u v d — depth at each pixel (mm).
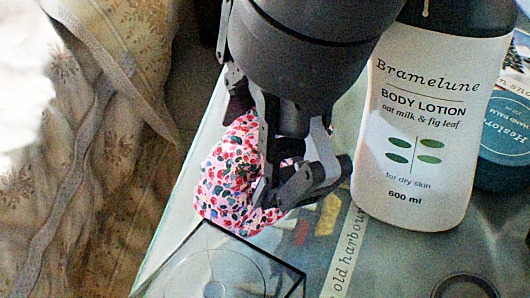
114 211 1387
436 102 349
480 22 299
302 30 255
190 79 1834
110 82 1303
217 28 1869
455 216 413
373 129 399
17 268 1030
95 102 1254
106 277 1353
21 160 1008
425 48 326
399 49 338
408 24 322
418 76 343
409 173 398
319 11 242
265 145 345
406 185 406
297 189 325
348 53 268
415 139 377
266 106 328
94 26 1210
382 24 253
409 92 356
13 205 1007
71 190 1179
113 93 1318
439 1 306
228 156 398
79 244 1274
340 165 307
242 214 410
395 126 381
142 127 1359
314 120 317
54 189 1119
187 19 2065
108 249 1379
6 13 1294
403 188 409
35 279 1083
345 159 309
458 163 377
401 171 400
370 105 392
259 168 398
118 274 1364
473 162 381
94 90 1277
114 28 1244
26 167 1015
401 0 243
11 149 1007
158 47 1319
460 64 322
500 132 439
